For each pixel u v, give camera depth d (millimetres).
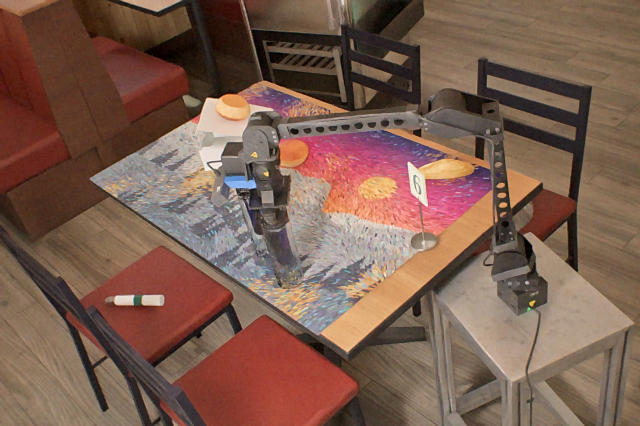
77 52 3203
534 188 1892
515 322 1634
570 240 2379
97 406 2533
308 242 1872
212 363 1970
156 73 3618
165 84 3585
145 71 3662
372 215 1916
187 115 3768
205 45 4041
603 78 3703
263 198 1550
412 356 2467
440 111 1356
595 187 3017
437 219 1855
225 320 2766
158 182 2234
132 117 3522
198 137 2417
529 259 1644
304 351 1947
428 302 1838
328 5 3108
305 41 3337
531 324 1621
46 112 3332
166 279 2291
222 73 4551
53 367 2725
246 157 1500
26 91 3426
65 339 2838
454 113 1354
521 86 3782
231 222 2000
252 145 1479
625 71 3720
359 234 1862
